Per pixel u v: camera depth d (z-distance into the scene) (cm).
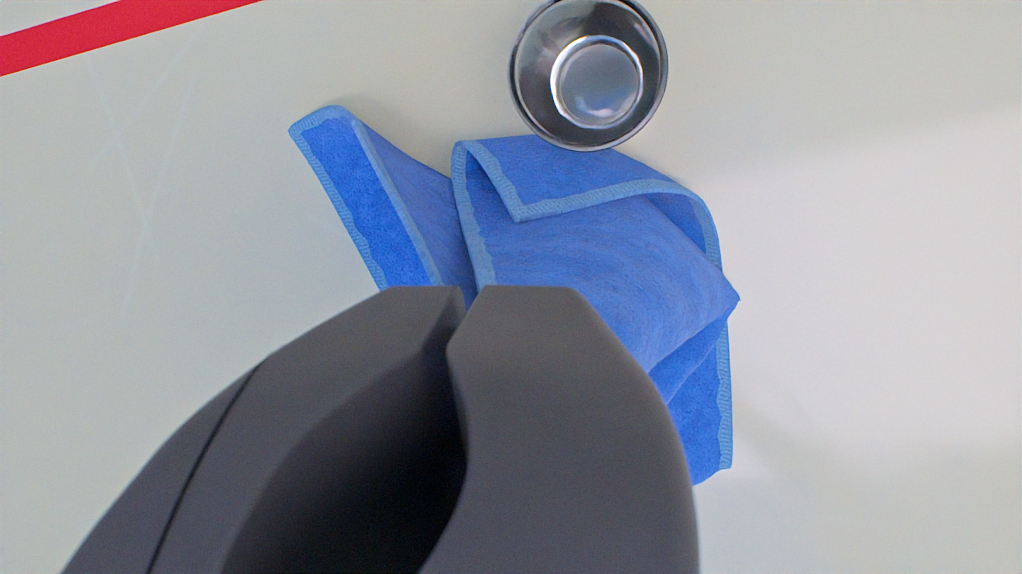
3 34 36.8
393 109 34.3
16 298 38.5
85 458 39.0
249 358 36.9
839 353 32.6
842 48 31.1
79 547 8.9
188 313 37.1
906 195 31.4
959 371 31.9
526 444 9.6
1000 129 30.5
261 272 36.3
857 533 33.5
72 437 39.0
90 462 39.0
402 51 33.9
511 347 11.8
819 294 32.4
